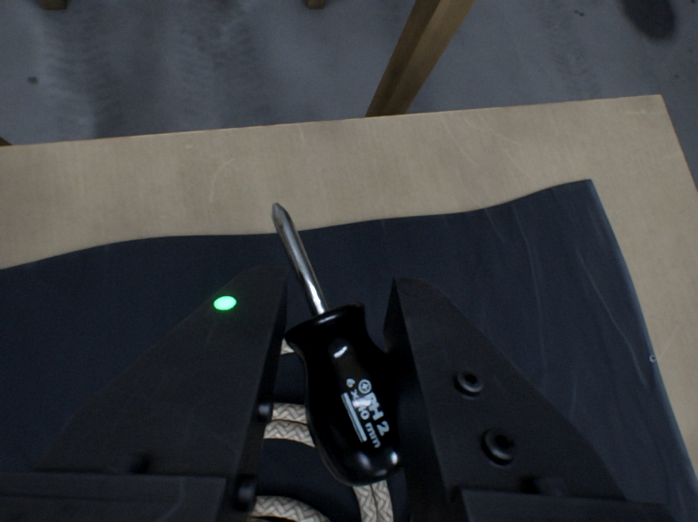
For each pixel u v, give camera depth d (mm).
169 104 781
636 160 272
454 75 952
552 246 238
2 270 173
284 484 181
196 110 791
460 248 224
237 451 63
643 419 229
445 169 236
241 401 72
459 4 372
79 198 188
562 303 233
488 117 251
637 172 269
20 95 723
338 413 102
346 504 185
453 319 102
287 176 213
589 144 265
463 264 223
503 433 68
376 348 117
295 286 200
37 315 173
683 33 1171
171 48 807
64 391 170
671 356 244
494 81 975
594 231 247
